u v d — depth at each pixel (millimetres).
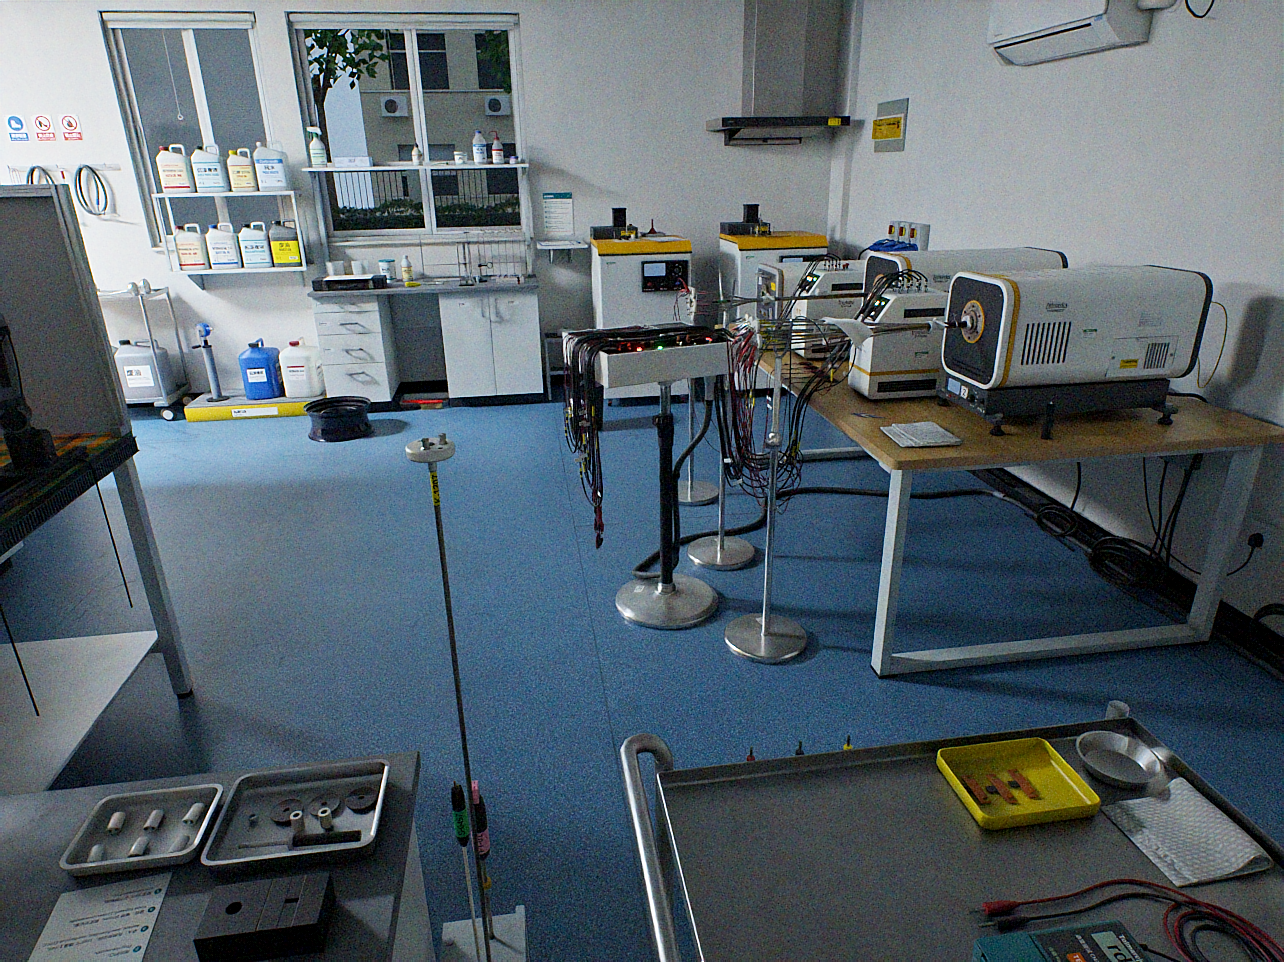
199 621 3037
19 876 852
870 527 3714
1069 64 3475
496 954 1058
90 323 2172
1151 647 2762
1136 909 824
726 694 2559
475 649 2825
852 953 784
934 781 1000
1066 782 990
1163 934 797
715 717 2453
